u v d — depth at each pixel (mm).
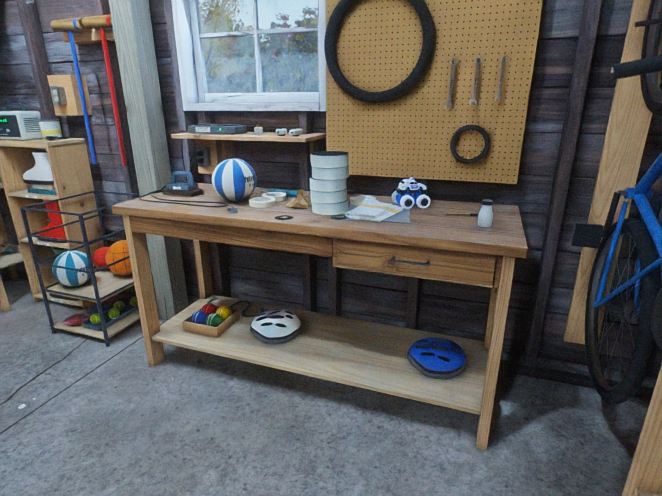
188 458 1697
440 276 1547
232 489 1561
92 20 2310
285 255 2588
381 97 1926
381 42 1910
